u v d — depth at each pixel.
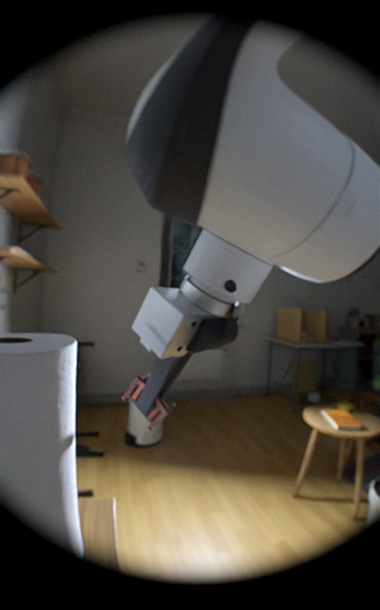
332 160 0.119
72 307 2.369
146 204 2.593
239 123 0.104
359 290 3.539
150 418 0.343
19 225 1.659
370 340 3.581
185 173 0.115
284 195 0.122
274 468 1.541
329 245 0.140
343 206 0.127
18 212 1.469
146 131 0.110
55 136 2.200
